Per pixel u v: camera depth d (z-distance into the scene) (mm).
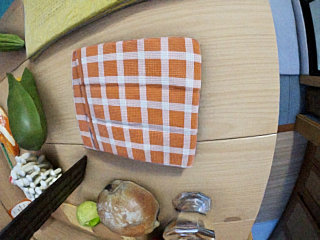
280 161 1041
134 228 161
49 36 146
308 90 800
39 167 188
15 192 350
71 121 191
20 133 130
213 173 170
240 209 181
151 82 134
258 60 123
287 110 912
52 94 186
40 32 147
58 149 219
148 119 144
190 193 183
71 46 157
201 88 144
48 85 183
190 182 180
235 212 184
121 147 159
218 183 173
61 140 210
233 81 135
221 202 182
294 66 791
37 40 152
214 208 188
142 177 193
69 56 162
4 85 218
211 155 163
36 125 148
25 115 140
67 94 179
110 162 197
